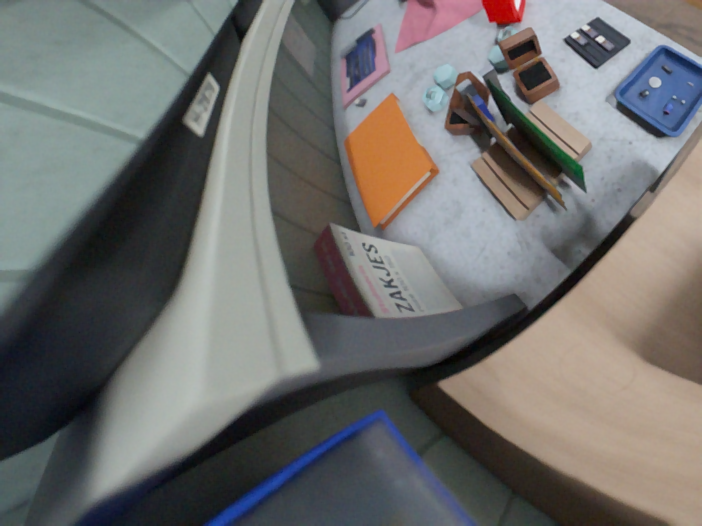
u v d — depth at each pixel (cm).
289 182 12.2
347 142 30.1
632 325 13.4
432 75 42.9
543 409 6.7
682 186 20.8
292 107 21.2
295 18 31.6
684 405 7.4
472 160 33.2
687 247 17.5
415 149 31.3
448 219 27.2
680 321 13.5
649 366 10.9
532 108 36.7
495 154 31.9
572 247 26.5
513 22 51.5
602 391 9.0
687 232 18.3
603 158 34.2
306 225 11.0
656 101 39.5
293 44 28.0
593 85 42.0
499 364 9.8
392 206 25.1
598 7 54.5
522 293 22.3
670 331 13.0
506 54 36.5
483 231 26.9
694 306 14.2
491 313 15.0
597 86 41.8
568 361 11.0
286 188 10.8
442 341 7.3
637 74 41.2
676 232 18.3
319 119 29.5
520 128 31.9
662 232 18.4
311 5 43.7
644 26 50.7
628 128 37.1
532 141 31.4
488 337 16.9
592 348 12.0
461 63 44.9
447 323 9.5
